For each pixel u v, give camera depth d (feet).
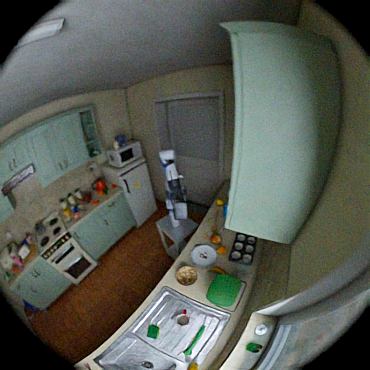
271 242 2.369
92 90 4.687
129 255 5.978
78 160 4.597
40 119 2.948
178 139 7.748
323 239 0.668
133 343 1.262
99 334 1.956
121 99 6.573
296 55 0.510
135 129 7.744
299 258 0.970
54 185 4.288
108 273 4.905
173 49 2.547
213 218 4.217
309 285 0.550
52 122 3.075
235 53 0.774
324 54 0.322
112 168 5.901
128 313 3.314
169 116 7.202
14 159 1.837
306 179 0.978
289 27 0.351
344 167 0.555
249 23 0.517
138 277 4.943
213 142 6.783
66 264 3.425
